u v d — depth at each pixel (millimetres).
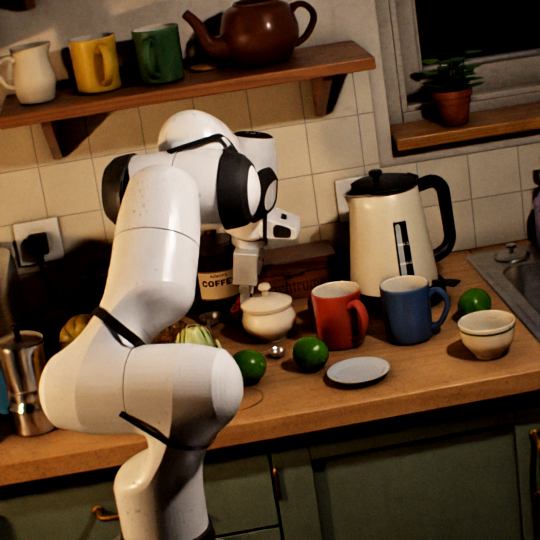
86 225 2551
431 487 2159
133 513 1669
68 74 2473
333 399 2076
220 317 2443
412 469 2146
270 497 2121
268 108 2527
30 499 2073
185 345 1638
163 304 1681
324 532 2160
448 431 2125
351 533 2166
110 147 2513
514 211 2645
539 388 2083
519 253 2563
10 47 2446
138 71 2366
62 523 2092
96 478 2076
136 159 1855
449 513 2177
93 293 2465
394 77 2650
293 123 2541
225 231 2587
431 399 2066
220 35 2365
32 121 2280
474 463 2156
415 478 2151
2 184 2508
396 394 2061
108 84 2331
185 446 1626
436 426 2120
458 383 2067
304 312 2452
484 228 2648
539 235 2569
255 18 2313
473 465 2157
